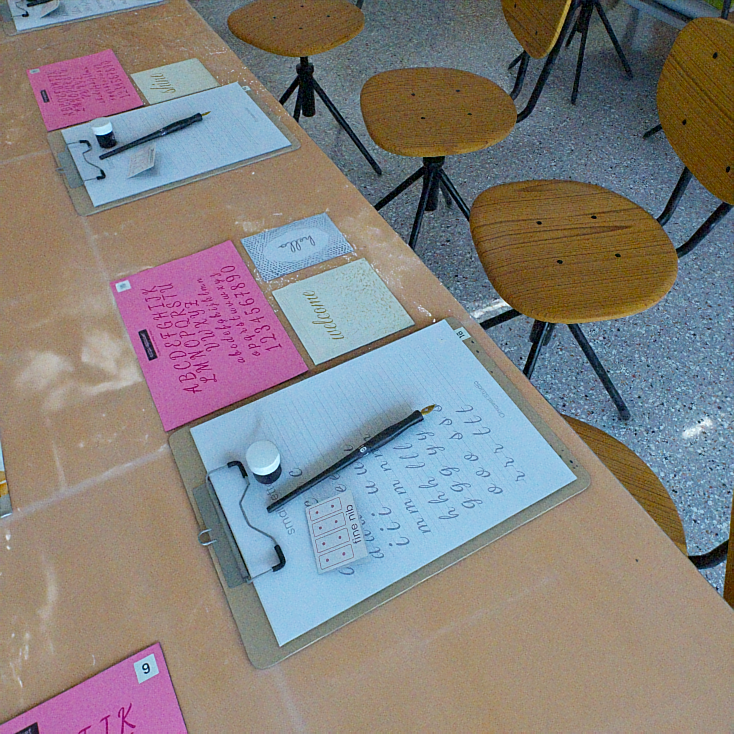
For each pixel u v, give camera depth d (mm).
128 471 552
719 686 437
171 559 500
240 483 538
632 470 914
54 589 484
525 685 439
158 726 422
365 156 2080
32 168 862
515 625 466
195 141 892
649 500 883
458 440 564
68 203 808
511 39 2825
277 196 814
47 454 564
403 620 469
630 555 500
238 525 513
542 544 506
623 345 1628
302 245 748
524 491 531
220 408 594
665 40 2820
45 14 1180
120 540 510
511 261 1113
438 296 692
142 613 473
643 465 919
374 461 551
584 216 1193
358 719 426
